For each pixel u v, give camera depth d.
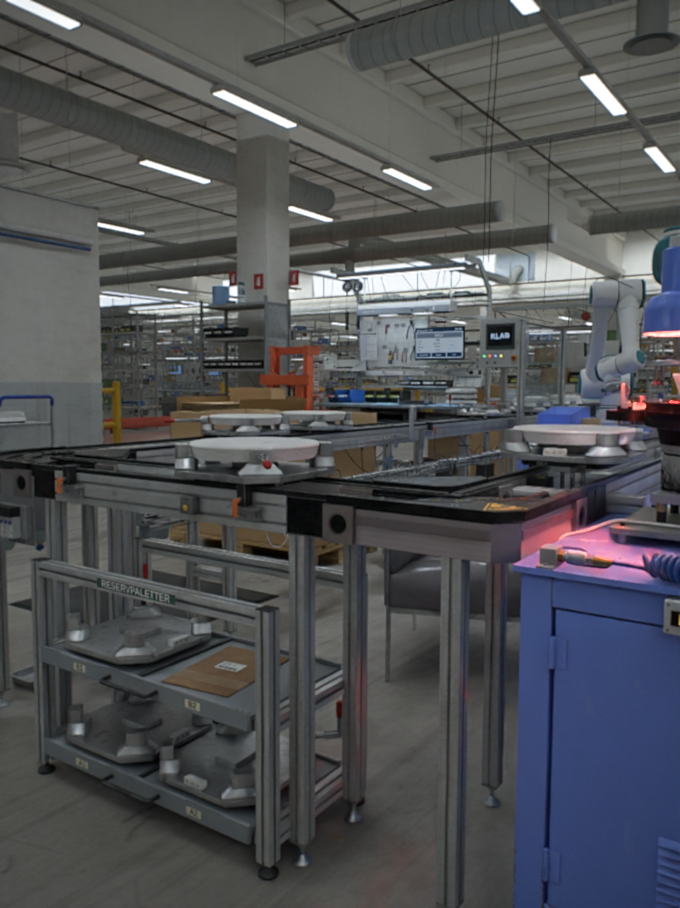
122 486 2.091
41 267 7.624
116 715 2.311
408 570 2.922
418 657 3.219
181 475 1.894
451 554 1.535
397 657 3.218
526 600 1.426
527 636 1.429
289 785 1.818
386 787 2.182
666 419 1.617
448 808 1.586
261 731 1.752
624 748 1.342
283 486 2.062
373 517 1.634
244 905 1.687
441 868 1.599
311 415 3.847
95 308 8.187
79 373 8.061
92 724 2.249
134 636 2.029
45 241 7.573
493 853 1.878
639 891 1.345
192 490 1.933
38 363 7.651
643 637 1.311
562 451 2.033
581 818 1.395
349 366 8.205
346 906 1.685
